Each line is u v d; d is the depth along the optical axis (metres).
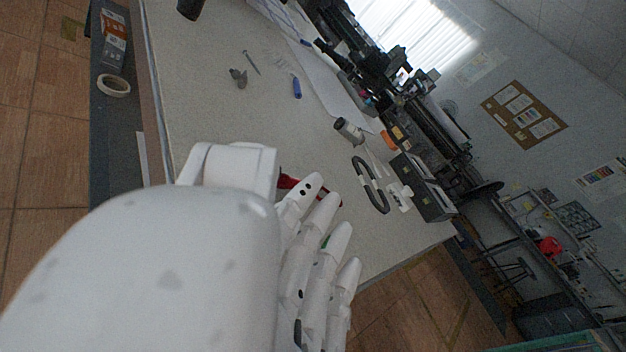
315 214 0.137
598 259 3.109
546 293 3.529
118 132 0.780
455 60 4.585
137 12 0.274
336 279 0.133
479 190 3.058
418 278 2.103
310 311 0.106
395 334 1.464
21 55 0.928
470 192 3.123
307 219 0.136
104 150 0.718
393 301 1.649
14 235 0.645
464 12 4.471
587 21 2.837
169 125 0.197
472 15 4.464
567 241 3.437
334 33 2.967
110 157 0.717
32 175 0.743
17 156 0.745
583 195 3.376
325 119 0.464
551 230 3.552
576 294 2.913
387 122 2.563
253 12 0.556
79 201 0.785
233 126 0.255
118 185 0.687
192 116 0.222
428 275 2.279
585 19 2.841
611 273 3.157
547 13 3.323
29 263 0.635
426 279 2.199
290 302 0.092
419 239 0.432
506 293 3.560
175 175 0.175
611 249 3.174
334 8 3.001
